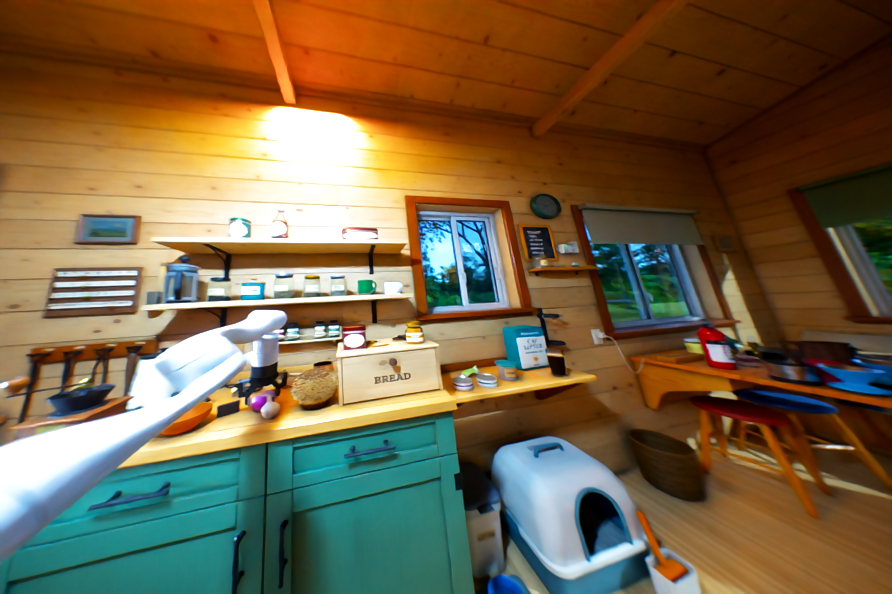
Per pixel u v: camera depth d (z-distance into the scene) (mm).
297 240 928
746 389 1358
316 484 554
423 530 585
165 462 504
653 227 1682
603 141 1842
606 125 1774
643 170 1868
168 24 1037
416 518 588
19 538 153
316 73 1267
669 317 1733
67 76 1075
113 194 1004
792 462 1008
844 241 1569
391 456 601
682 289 1839
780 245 1760
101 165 1021
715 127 1902
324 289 1106
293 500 536
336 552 537
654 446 1224
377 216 1256
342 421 580
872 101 1435
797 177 1683
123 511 473
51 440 185
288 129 1260
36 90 1033
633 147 1911
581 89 1317
